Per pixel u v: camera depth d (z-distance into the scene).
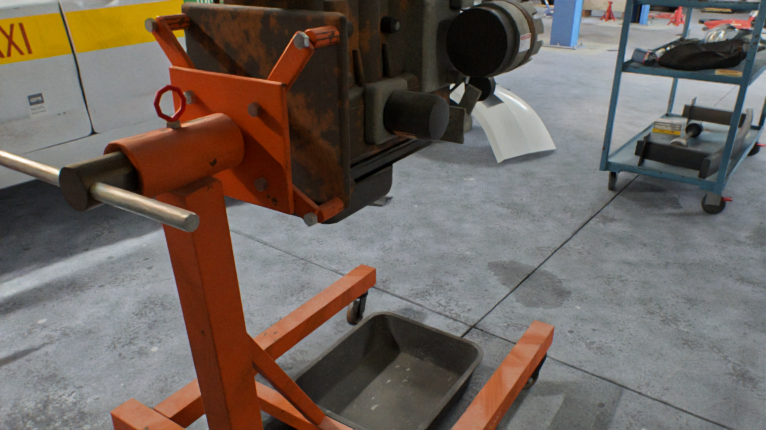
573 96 5.066
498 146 3.458
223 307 0.963
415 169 3.378
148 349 1.856
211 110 0.931
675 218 2.774
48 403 1.635
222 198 0.906
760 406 1.633
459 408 1.623
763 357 1.830
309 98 0.912
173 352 1.843
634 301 2.119
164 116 0.824
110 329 1.953
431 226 2.685
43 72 2.325
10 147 2.351
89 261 2.376
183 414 1.375
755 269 2.334
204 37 0.991
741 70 2.796
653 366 1.789
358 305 1.949
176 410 1.363
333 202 0.935
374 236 2.590
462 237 2.584
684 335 1.933
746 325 1.985
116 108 2.590
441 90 1.205
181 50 0.946
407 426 1.555
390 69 1.072
